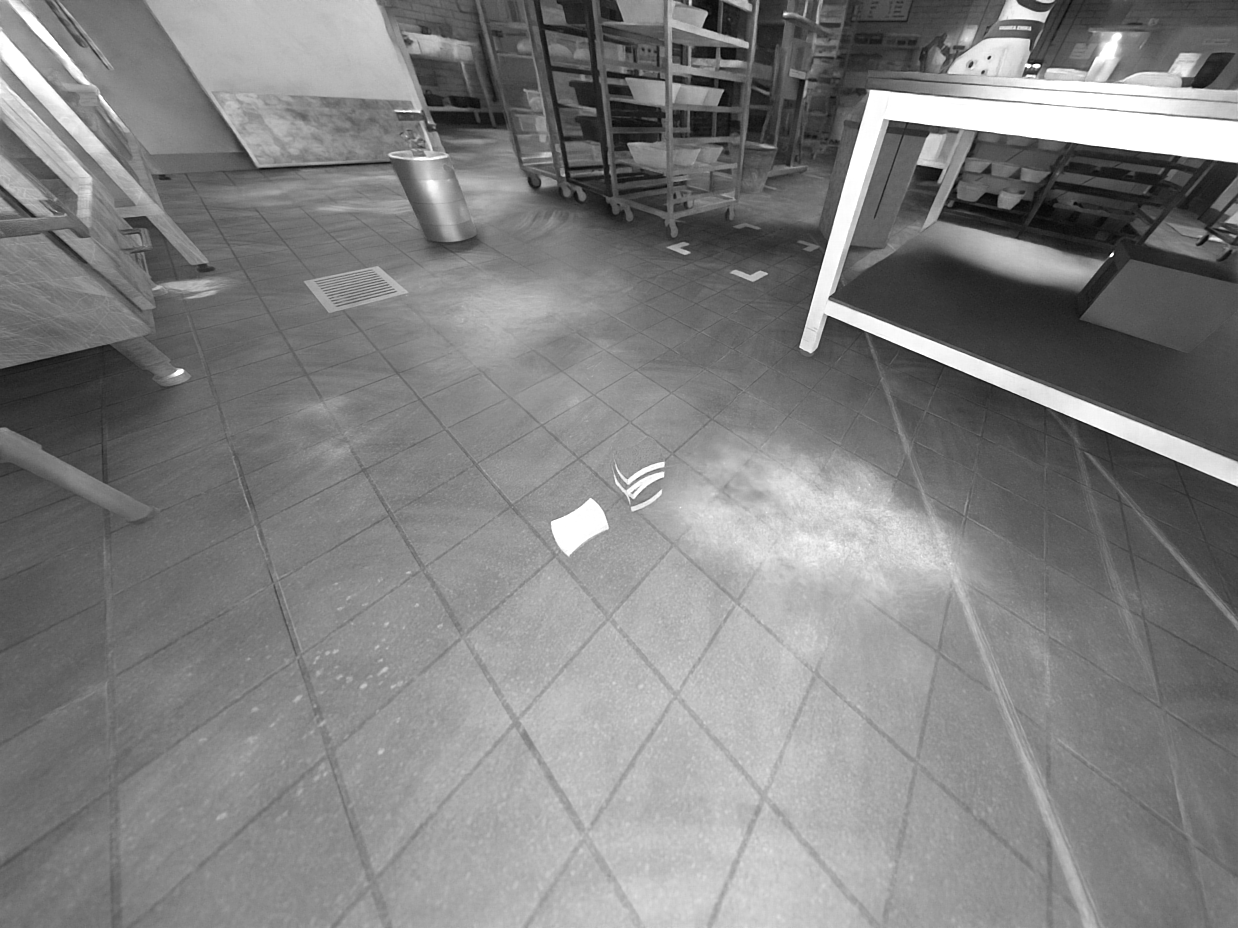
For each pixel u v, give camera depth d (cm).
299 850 37.3
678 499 73.2
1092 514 79.5
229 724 43.8
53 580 53.4
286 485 68.1
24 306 65.8
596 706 47.9
